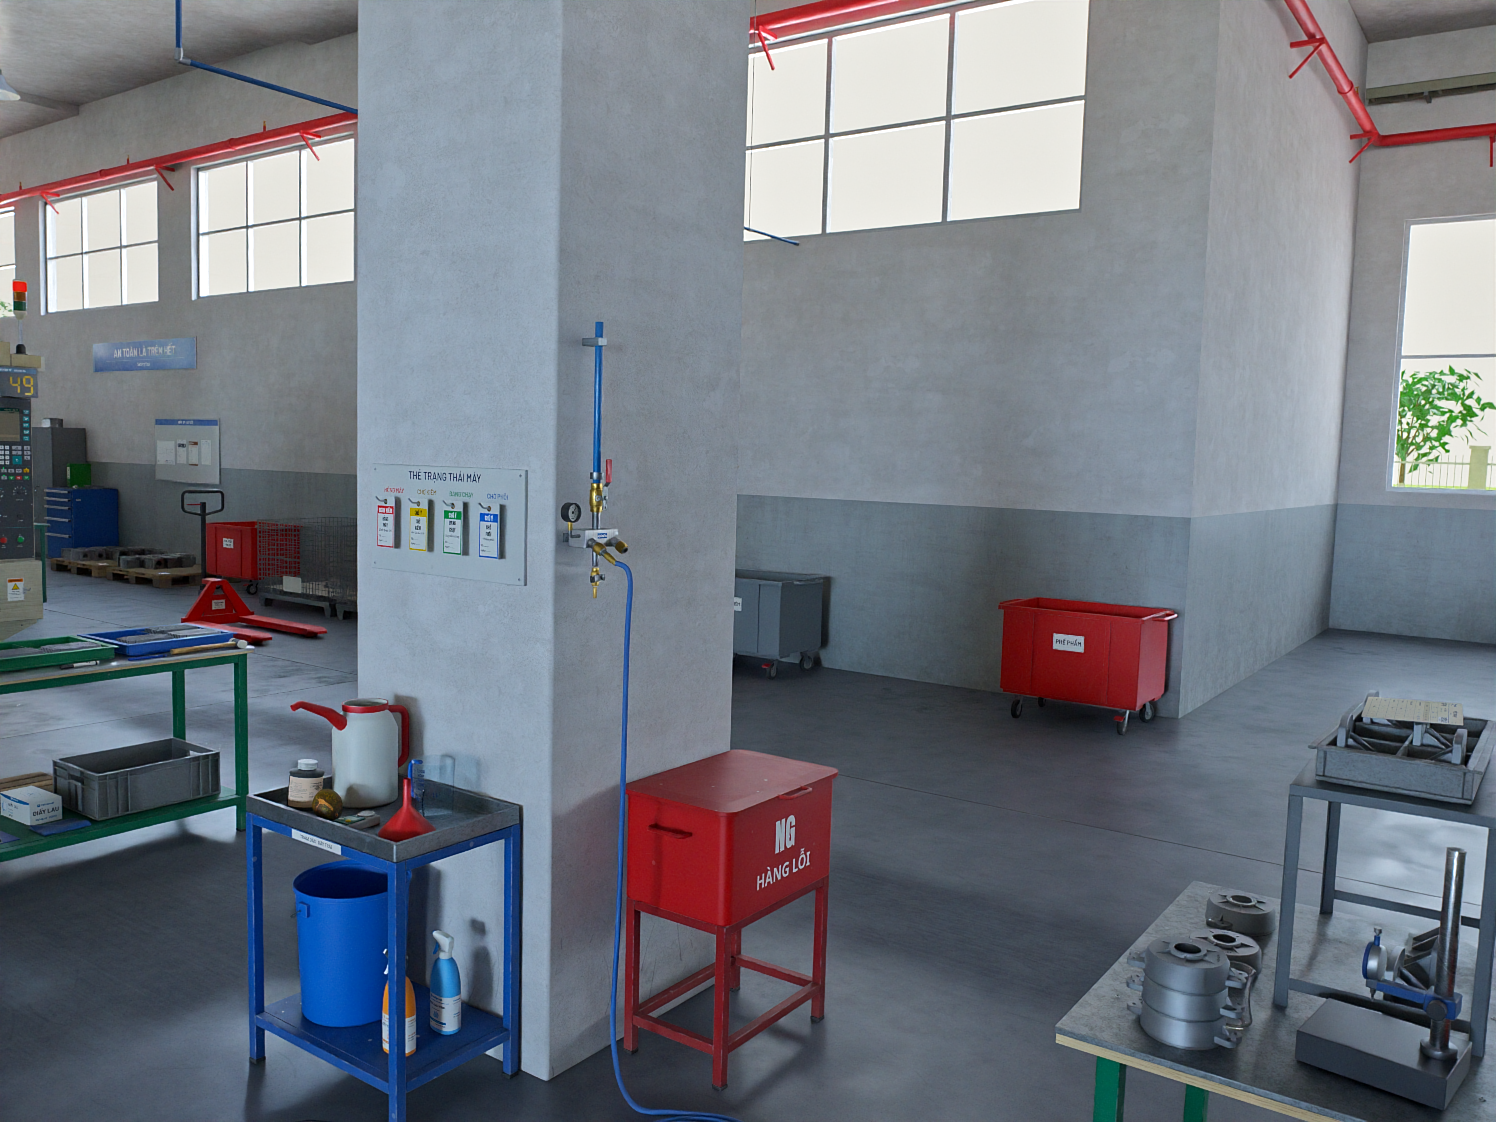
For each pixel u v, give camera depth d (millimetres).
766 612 8762
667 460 3326
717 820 3030
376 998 3110
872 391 9050
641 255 3170
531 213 2954
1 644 4622
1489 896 1740
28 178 16685
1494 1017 1883
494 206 3028
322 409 13023
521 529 3020
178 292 14577
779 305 9492
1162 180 7718
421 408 3235
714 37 3357
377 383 3338
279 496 13582
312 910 3052
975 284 8514
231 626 10087
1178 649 7834
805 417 9411
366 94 3296
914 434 8865
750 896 3119
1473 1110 1607
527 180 2955
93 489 15385
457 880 3262
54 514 15457
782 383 9518
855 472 9177
